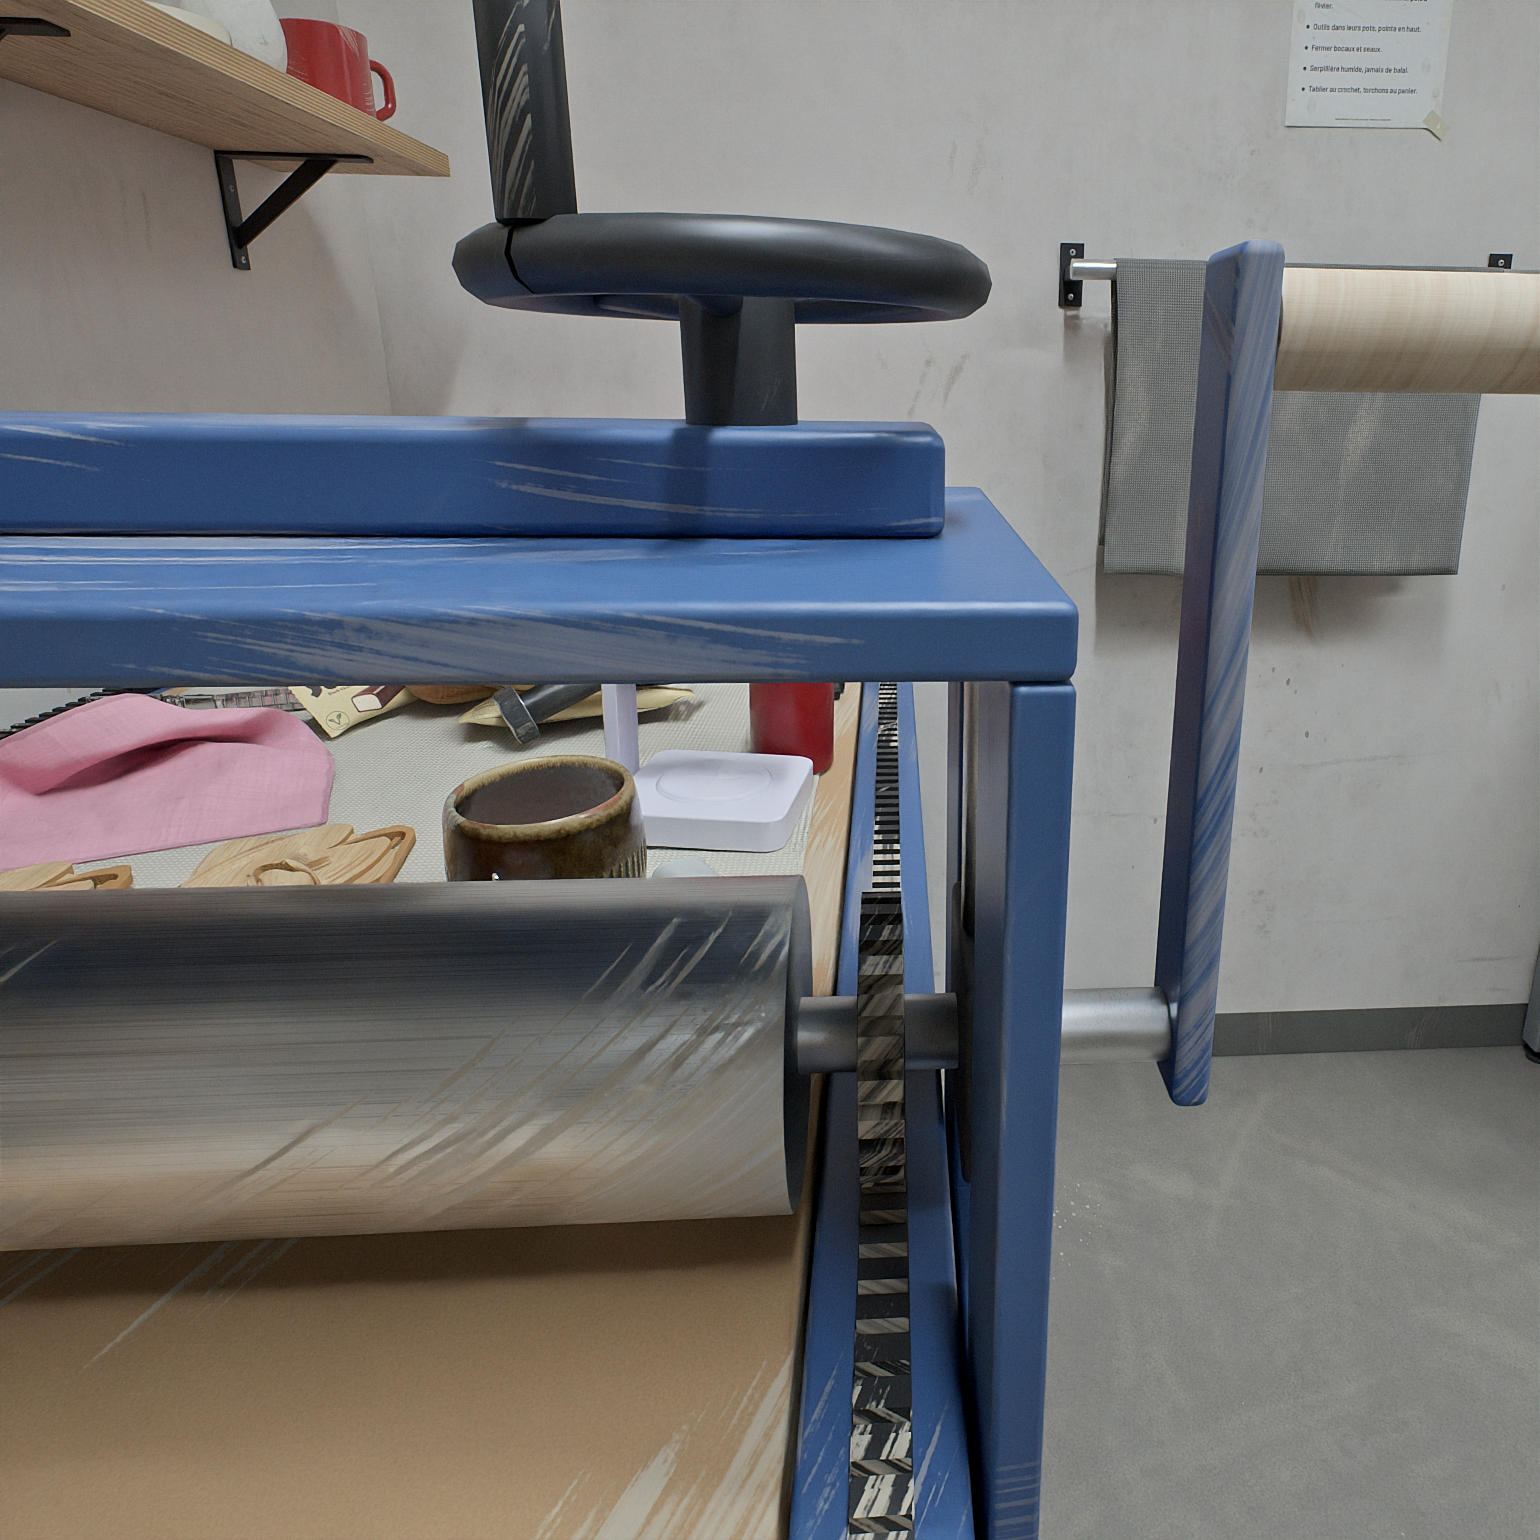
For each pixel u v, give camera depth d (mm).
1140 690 1552
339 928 277
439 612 169
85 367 843
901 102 1308
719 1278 297
